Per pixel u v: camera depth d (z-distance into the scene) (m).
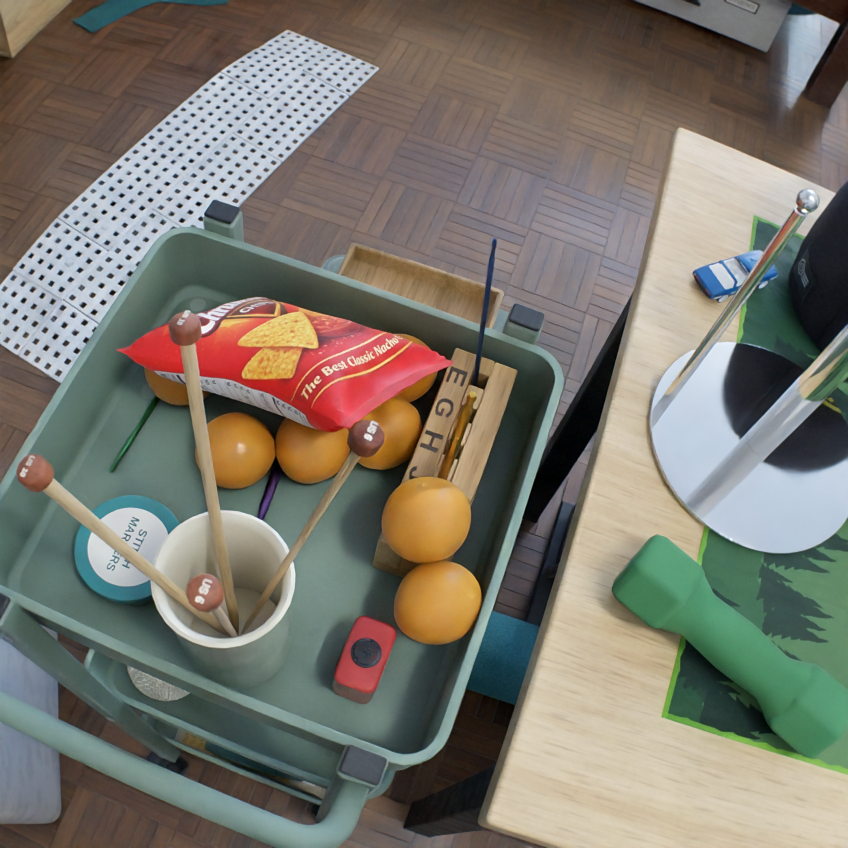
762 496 0.552
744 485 0.554
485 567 0.556
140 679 0.738
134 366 0.599
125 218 1.499
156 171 1.556
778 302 0.644
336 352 0.489
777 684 0.458
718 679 0.494
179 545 0.426
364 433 0.304
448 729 0.446
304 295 0.601
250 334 0.501
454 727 1.181
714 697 0.489
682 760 0.470
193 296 0.634
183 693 0.753
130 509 0.524
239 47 1.799
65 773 1.078
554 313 1.543
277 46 1.791
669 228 0.665
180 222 1.542
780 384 0.598
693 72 1.965
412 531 0.468
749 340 0.621
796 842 0.451
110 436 0.572
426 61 1.842
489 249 1.595
